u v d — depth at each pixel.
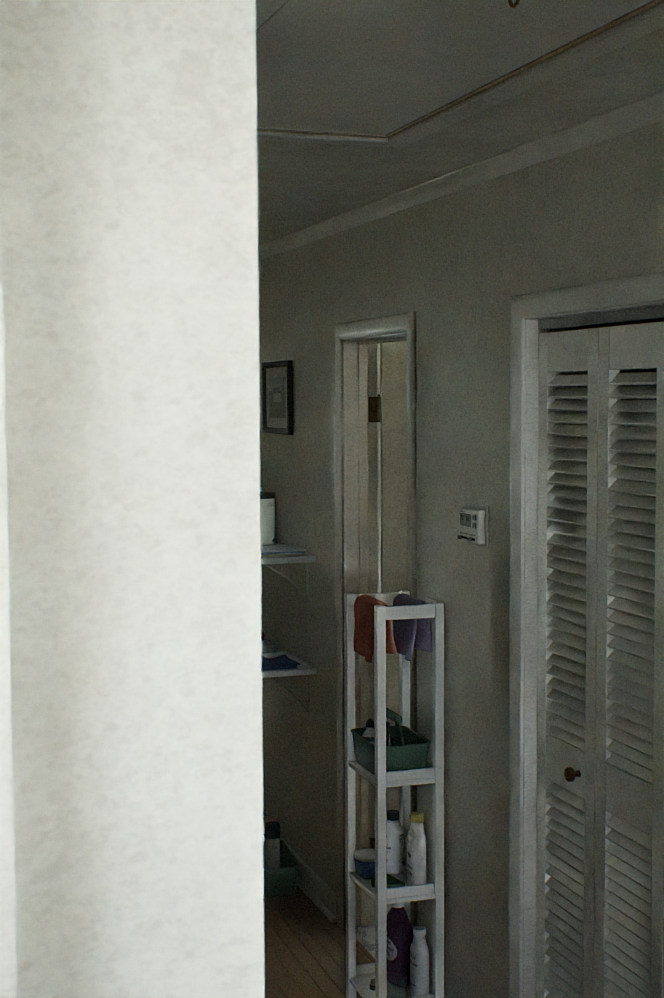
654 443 3.076
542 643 3.568
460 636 3.977
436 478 4.113
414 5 2.211
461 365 3.921
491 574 3.770
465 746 3.965
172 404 0.886
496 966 3.806
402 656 4.254
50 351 0.862
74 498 0.872
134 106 0.868
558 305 3.344
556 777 3.517
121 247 0.871
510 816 3.661
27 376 0.858
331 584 5.064
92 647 0.881
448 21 2.307
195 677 0.902
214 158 0.885
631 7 2.229
